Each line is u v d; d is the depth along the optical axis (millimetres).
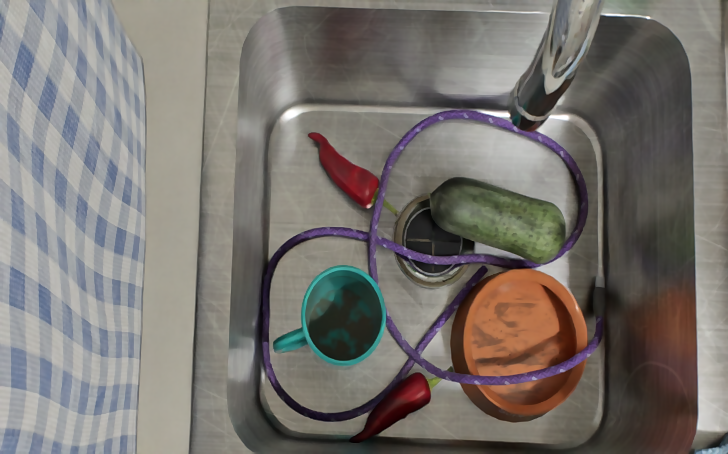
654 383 642
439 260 743
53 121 346
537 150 761
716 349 576
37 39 313
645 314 661
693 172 592
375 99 756
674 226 618
